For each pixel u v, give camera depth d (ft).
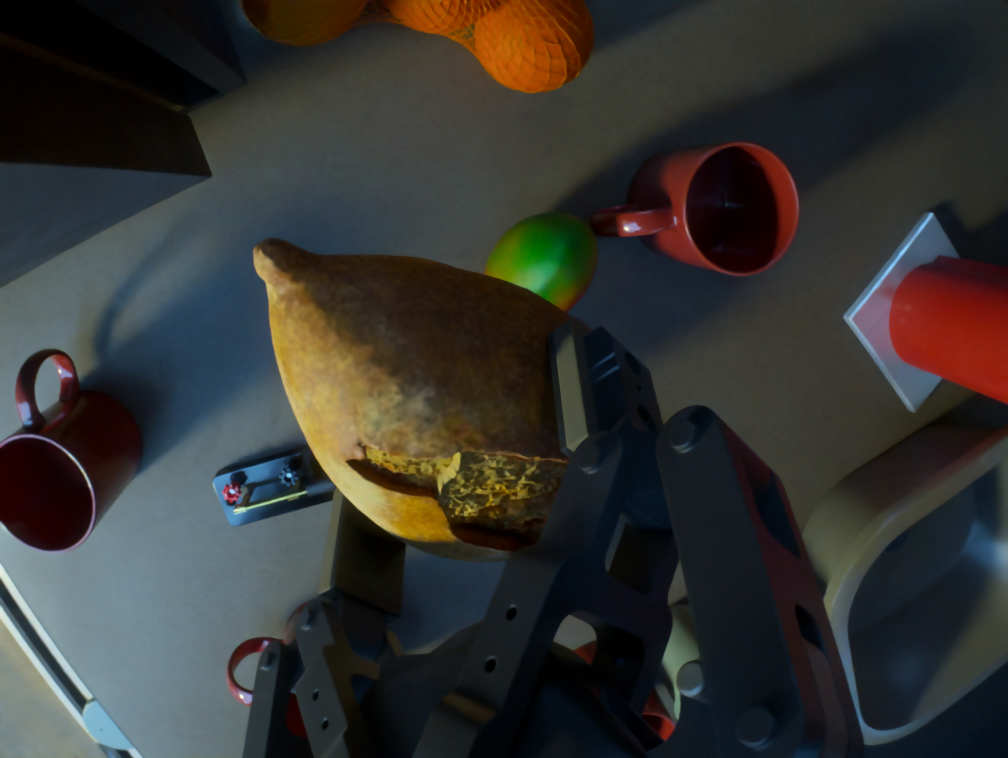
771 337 1.704
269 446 1.568
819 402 1.782
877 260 1.700
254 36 1.321
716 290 1.645
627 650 0.396
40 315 1.392
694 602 0.295
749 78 1.515
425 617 1.756
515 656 0.332
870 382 1.796
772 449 1.794
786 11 1.481
